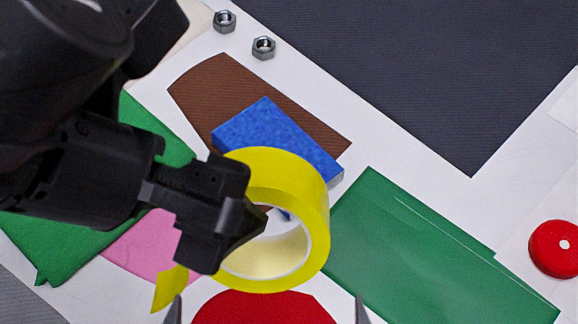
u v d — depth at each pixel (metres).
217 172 0.313
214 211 0.299
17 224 0.653
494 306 0.621
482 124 0.724
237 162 0.325
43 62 0.228
